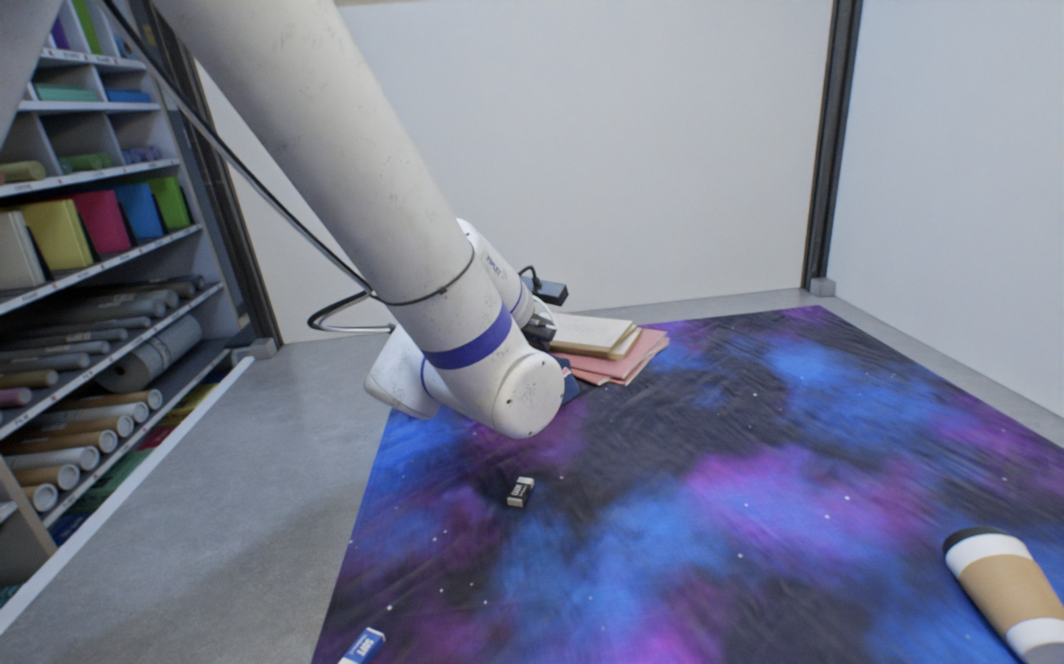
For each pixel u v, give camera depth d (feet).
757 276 4.199
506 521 2.131
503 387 1.754
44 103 4.976
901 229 3.285
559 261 4.014
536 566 1.911
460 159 3.663
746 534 1.964
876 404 2.663
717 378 3.035
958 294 2.927
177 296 6.820
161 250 7.471
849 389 2.811
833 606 1.667
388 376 2.115
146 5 3.060
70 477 4.841
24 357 5.358
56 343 5.683
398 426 2.853
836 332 3.450
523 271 2.725
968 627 1.568
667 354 3.366
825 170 3.775
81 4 5.696
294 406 3.161
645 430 2.626
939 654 1.503
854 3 3.381
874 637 1.565
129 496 2.495
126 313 6.269
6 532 4.304
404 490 2.361
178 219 7.055
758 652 1.553
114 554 2.152
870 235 3.567
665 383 3.033
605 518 2.100
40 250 4.772
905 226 3.249
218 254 12.010
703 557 1.884
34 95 4.908
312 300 3.974
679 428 2.617
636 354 3.265
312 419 3.004
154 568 2.063
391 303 1.541
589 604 1.748
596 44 3.451
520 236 3.913
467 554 1.990
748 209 3.976
